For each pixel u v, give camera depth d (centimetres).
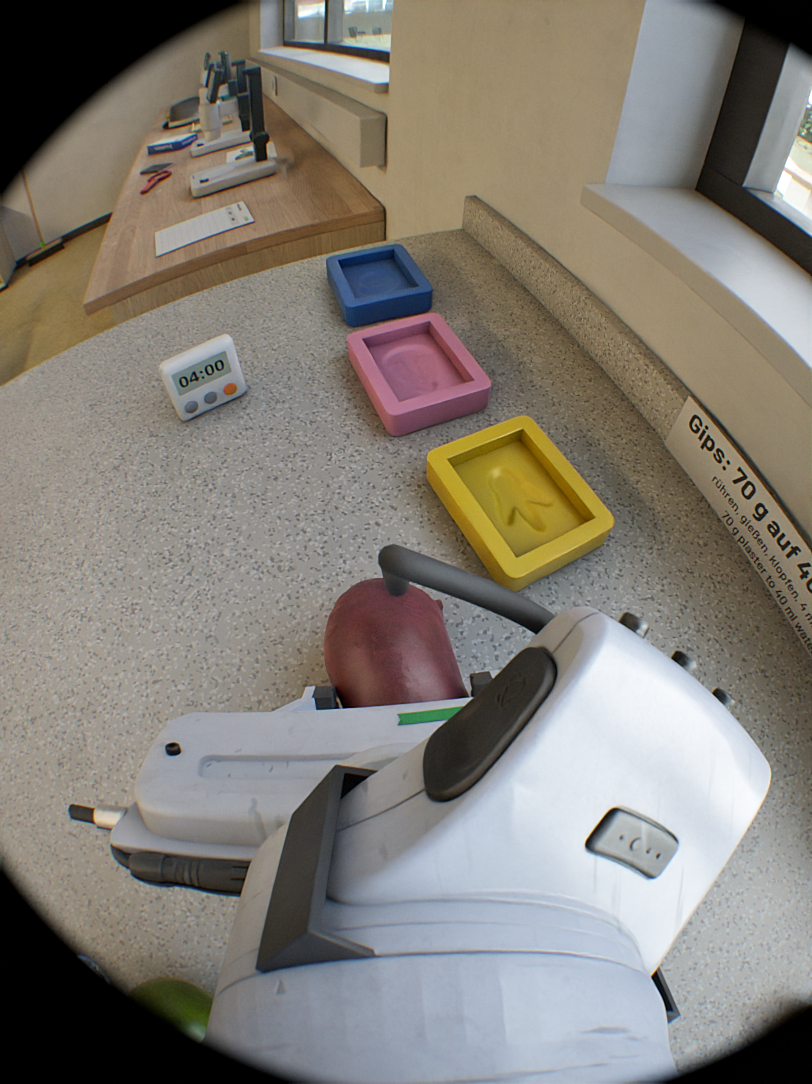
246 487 36.9
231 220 83.4
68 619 29.6
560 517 36.1
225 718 18.1
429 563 9.1
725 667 32.8
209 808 12.3
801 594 33.0
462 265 55.0
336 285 46.8
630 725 7.9
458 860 6.8
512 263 53.5
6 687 25.8
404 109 63.1
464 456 37.3
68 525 33.5
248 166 95.5
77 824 22.2
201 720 17.8
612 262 41.7
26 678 26.6
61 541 32.7
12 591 29.8
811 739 30.0
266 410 41.0
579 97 33.7
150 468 37.1
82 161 189.9
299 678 30.1
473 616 33.4
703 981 20.8
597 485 39.8
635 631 9.2
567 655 8.3
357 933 5.7
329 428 40.4
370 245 56.5
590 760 7.6
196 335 46.0
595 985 5.2
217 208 88.1
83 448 37.6
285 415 40.9
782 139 31.1
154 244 79.8
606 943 6.4
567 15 27.8
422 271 53.7
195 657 29.9
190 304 49.0
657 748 8.0
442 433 41.0
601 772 7.7
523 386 44.7
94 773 24.5
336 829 8.1
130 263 75.9
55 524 33.4
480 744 8.3
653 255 33.9
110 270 74.9
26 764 23.3
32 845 20.2
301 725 17.9
